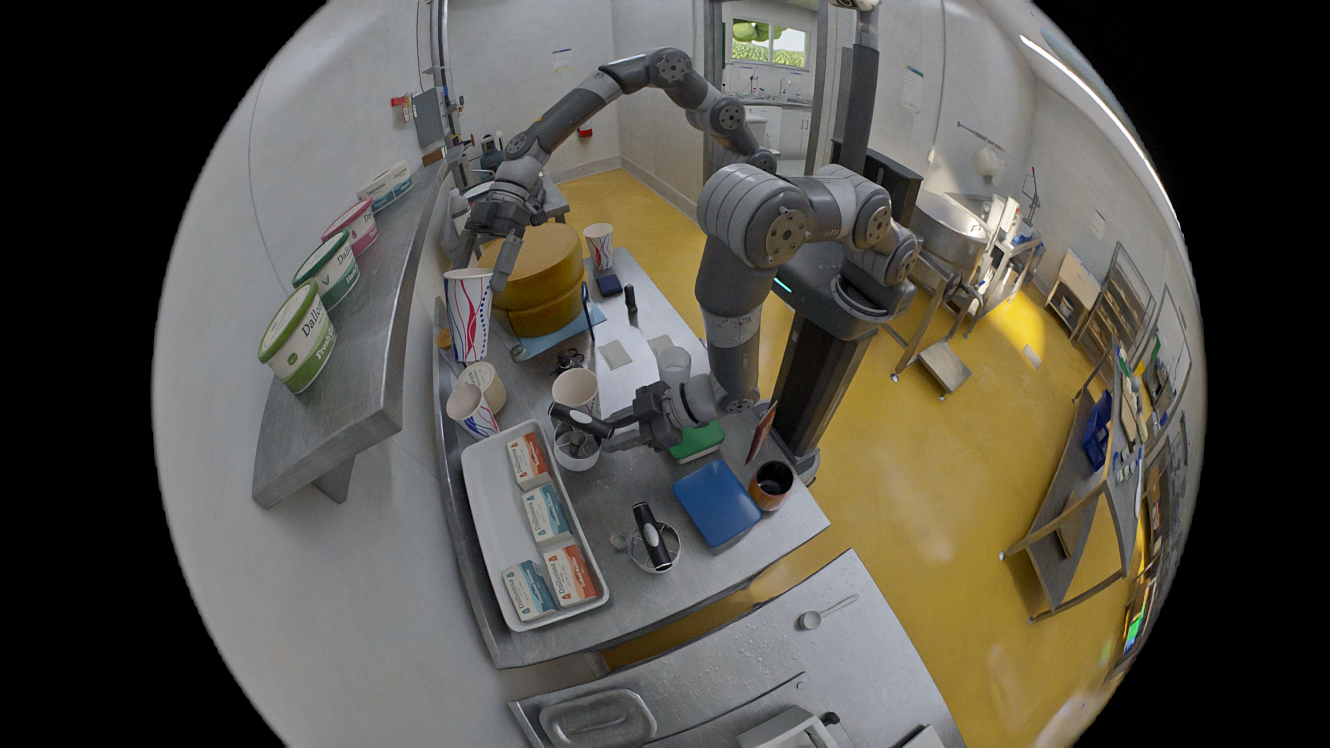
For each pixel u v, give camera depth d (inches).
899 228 17.59
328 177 13.05
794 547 24.57
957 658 37.96
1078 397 71.29
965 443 65.49
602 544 25.01
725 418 31.18
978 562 49.14
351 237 11.88
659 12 65.22
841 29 31.94
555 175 142.35
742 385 19.27
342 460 7.28
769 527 25.59
